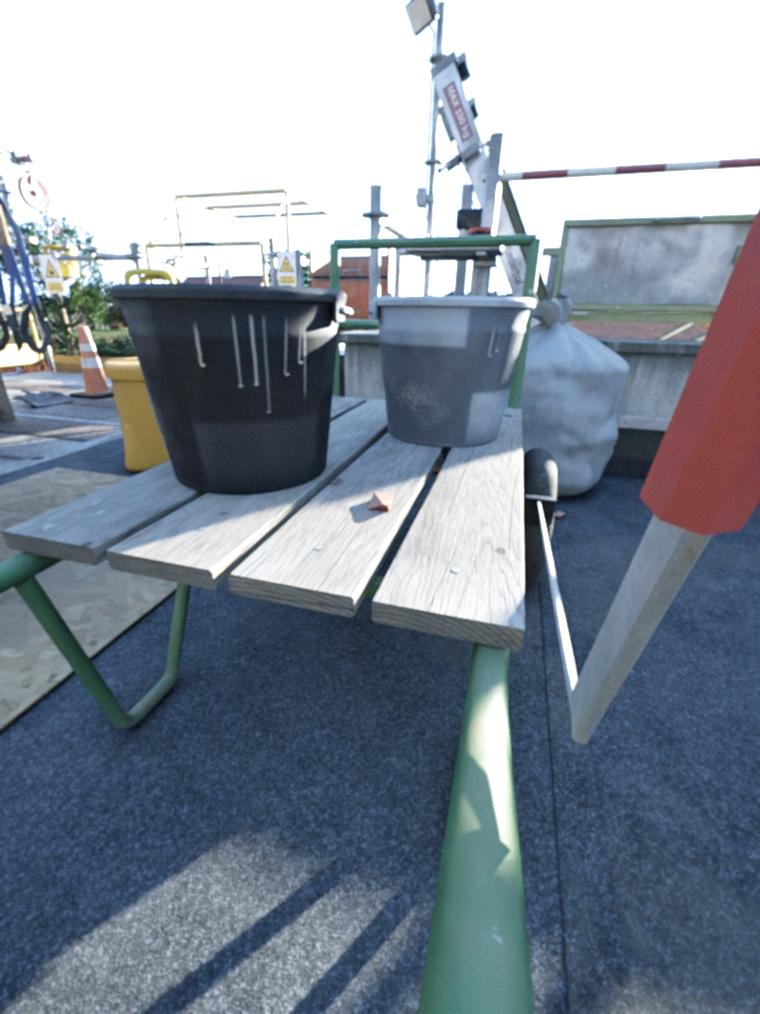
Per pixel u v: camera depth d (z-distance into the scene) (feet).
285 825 1.795
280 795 1.905
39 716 2.253
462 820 0.573
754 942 1.482
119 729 2.191
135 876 1.626
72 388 11.297
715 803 1.904
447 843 0.563
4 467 5.708
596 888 1.608
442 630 1.197
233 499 1.859
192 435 1.781
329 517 1.712
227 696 2.388
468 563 1.414
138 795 1.896
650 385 5.312
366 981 1.380
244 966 1.408
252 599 3.191
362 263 12.169
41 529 1.583
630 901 1.581
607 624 0.525
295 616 3.021
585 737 0.603
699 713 2.336
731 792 1.950
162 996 1.343
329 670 2.572
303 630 2.890
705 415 0.295
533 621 3.012
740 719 2.305
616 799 1.913
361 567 1.382
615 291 5.968
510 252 6.164
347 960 1.424
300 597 1.295
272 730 2.199
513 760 2.072
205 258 14.539
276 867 1.659
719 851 1.733
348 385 6.366
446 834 0.589
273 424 1.790
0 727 2.158
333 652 2.708
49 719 2.238
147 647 2.723
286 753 2.086
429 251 4.622
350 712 2.305
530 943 1.470
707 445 0.302
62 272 13.502
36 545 1.547
